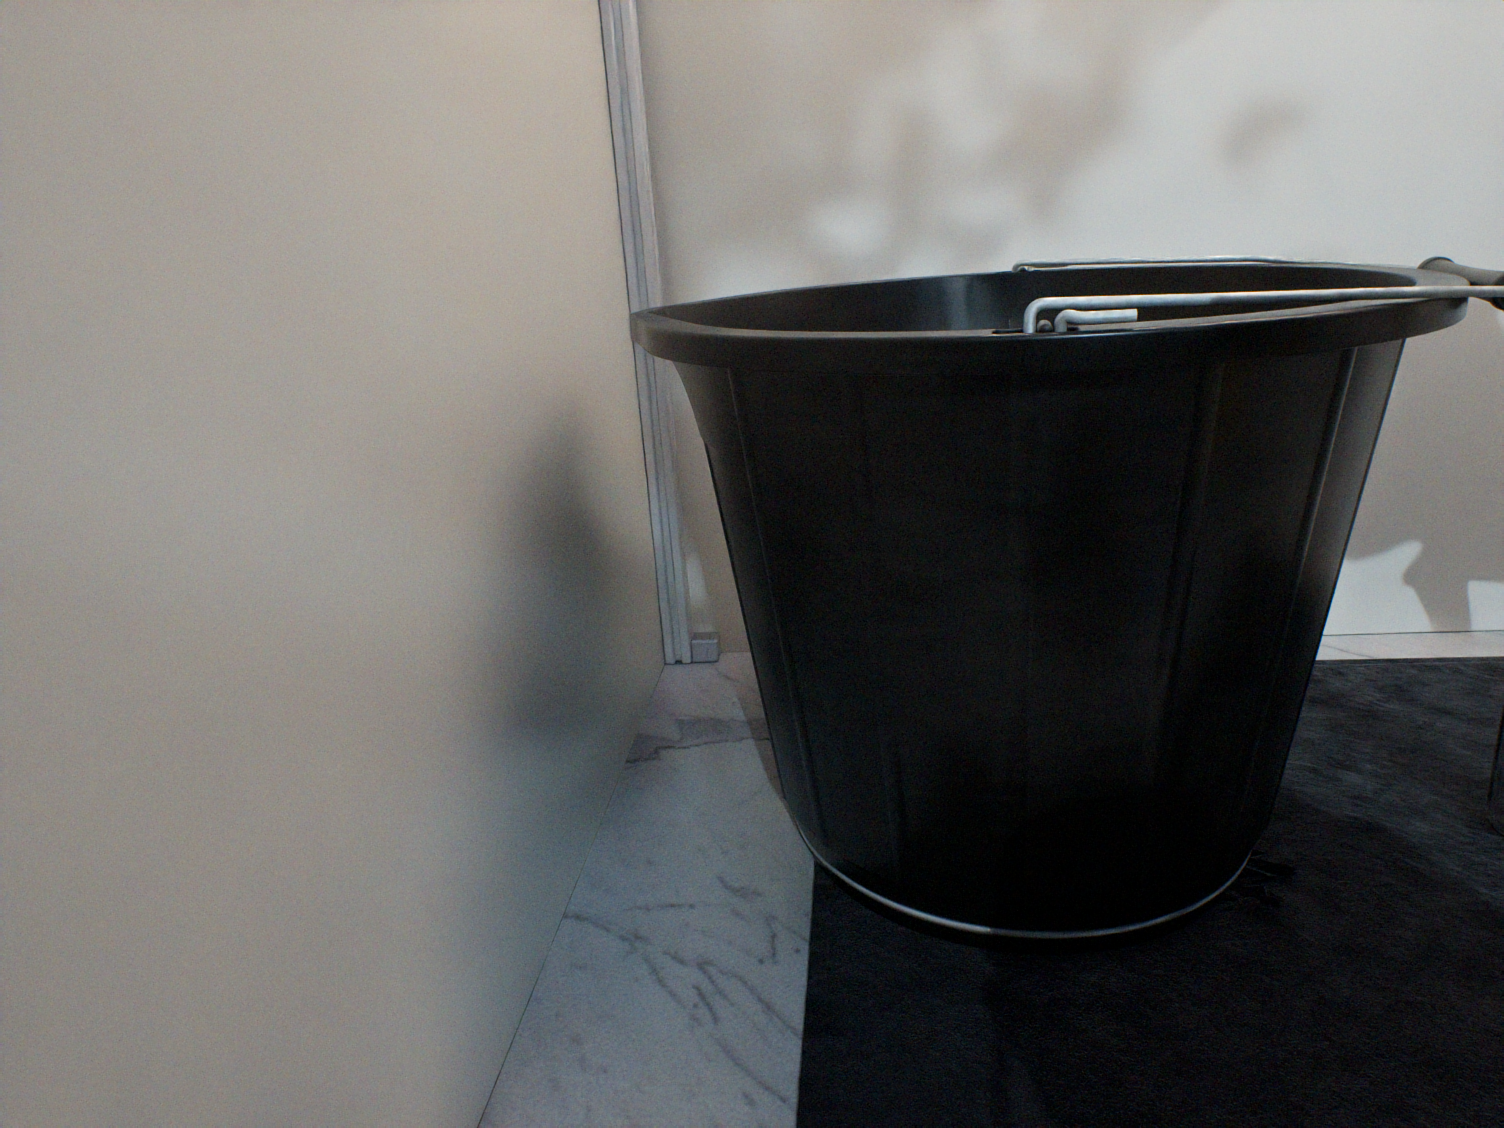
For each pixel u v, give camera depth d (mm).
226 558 238
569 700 511
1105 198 658
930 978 430
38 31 187
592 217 594
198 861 224
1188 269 551
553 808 479
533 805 450
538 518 472
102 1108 194
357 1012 290
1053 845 404
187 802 221
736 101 657
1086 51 633
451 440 373
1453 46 617
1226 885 453
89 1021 191
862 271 684
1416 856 487
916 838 424
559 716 494
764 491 403
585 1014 426
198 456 229
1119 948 440
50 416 187
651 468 716
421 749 339
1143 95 638
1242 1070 375
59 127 192
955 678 381
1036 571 354
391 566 322
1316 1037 387
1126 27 627
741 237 683
